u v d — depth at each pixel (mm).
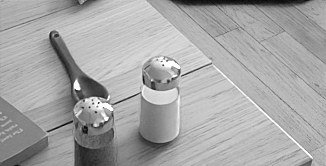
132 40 872
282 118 1842
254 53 2003
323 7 2146
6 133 747
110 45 865
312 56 2001
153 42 870
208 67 843
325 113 1858
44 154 750
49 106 795
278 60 1987
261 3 2151
